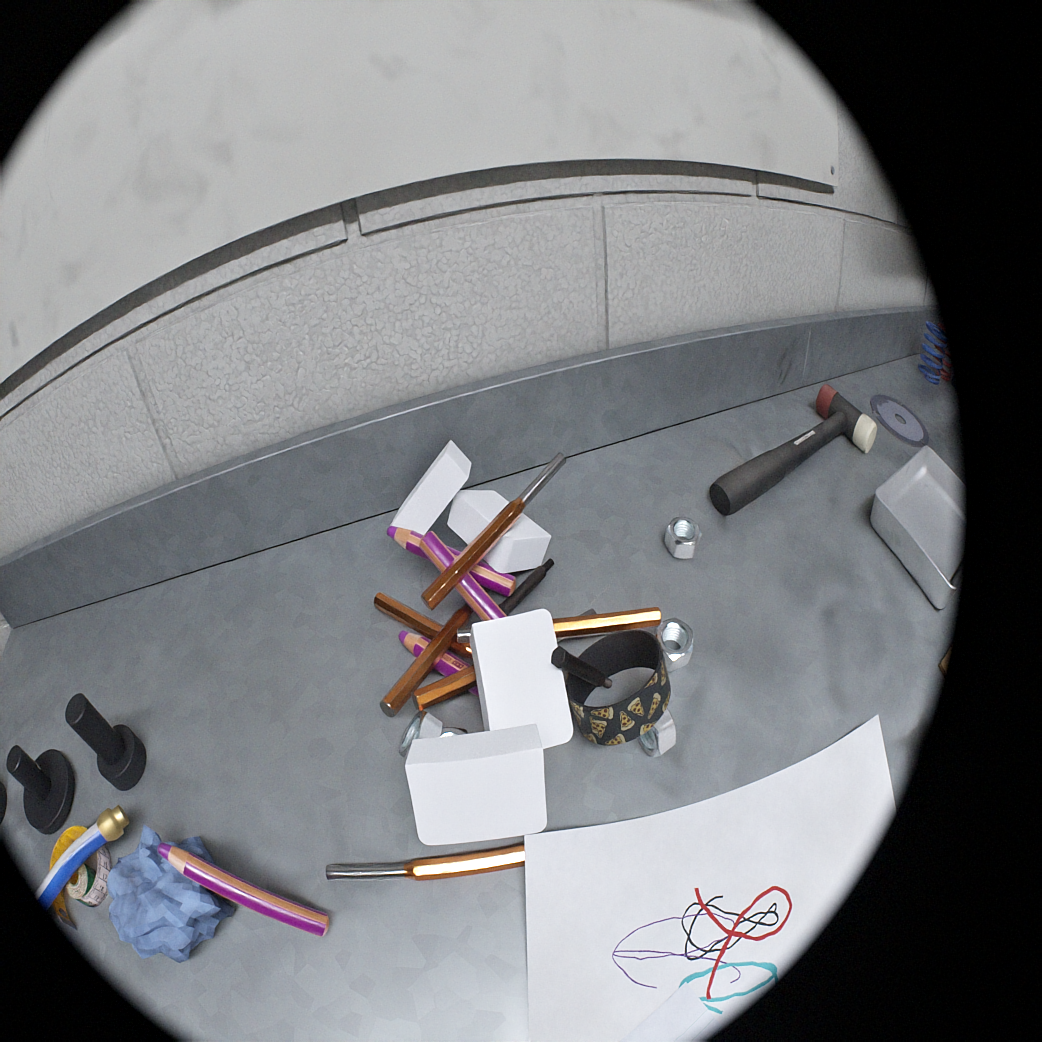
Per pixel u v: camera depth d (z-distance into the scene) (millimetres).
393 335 409
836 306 483
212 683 364
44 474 381
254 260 346
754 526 378
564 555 403
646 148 340
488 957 199
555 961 188
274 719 334
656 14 265
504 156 332
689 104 317
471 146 324
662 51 287
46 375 333
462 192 354
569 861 223
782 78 293
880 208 396
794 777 218
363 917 224
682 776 250
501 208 370
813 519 363
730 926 169
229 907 220
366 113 295
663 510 417
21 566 406
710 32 272
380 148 313
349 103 288
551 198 371
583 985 174
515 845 246
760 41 270
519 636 292
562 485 466
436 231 369
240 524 453
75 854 211
